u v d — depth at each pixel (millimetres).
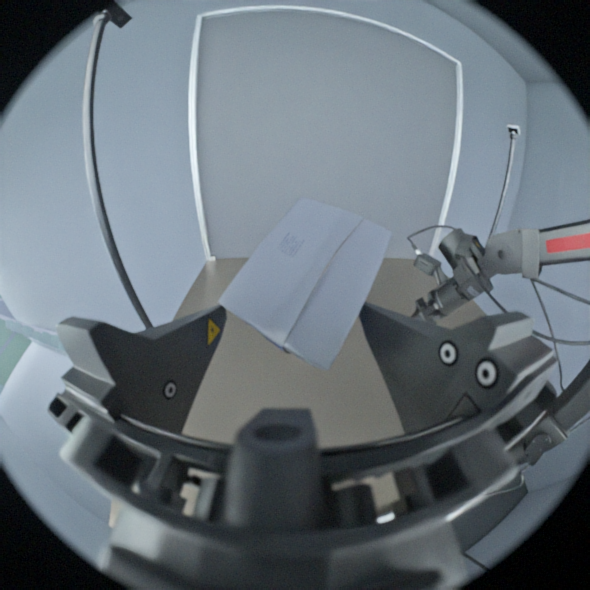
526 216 588
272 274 104
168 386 57
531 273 119
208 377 334
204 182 571
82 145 379
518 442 104
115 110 348
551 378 364
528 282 641
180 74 342
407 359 62
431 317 286
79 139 352
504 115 335
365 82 378
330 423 271
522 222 633
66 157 371
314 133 504
